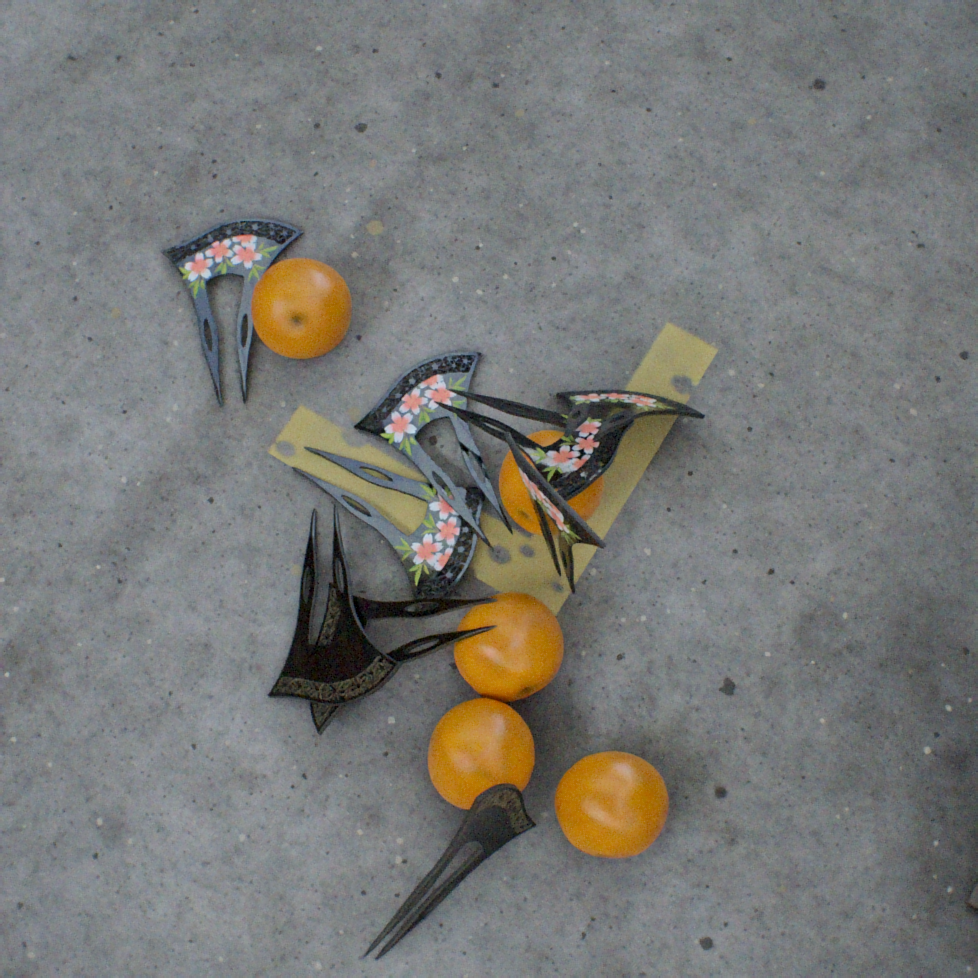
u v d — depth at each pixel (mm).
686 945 987
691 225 1161
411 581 1064
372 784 1025
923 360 1123
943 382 1117
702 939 988
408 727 1037
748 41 1217
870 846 1007
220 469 1100
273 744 1034
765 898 997
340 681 1021
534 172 1178
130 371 1126
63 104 1204
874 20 1223
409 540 1072
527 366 1124
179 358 1129
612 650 1053
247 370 1125
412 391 1108
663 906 996
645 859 1006
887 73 1206
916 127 1189
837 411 1110
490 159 1182
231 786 1025
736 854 1006
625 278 1147
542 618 1000
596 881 1002
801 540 1078
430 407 1103
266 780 1026
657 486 1092
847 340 1129
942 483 1091
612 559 1075
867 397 1113
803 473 1094
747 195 1170
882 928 989
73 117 1200
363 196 1173
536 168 1179
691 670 1048
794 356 1125
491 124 1193
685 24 1223
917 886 997
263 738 1036
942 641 1052
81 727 1039
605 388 1118
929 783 1020
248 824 1016
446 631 1059
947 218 1162
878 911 993
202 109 1201
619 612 1062
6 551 1081
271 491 1094
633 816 950
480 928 993
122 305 1144
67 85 1210
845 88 1201
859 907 994
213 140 1191
